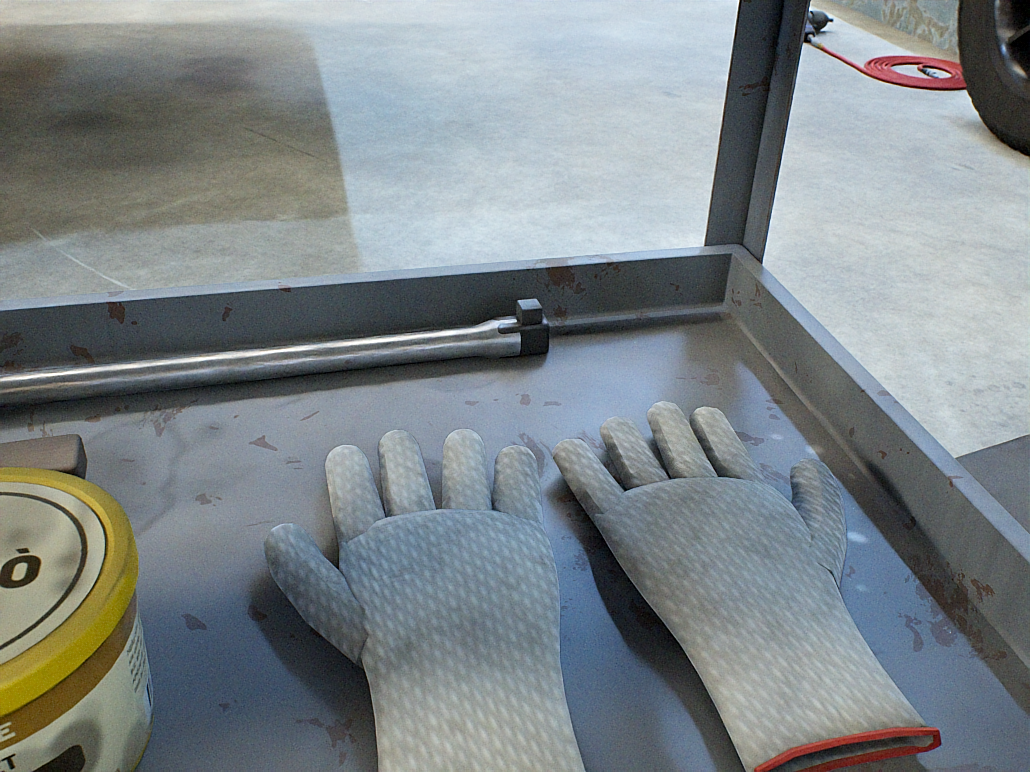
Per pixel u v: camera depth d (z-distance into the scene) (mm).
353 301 596
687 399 560
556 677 368
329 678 385
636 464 479
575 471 473
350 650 378
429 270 603
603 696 381
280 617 411
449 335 576
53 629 293
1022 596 402
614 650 401
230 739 360
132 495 475
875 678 370
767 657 373
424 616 379
